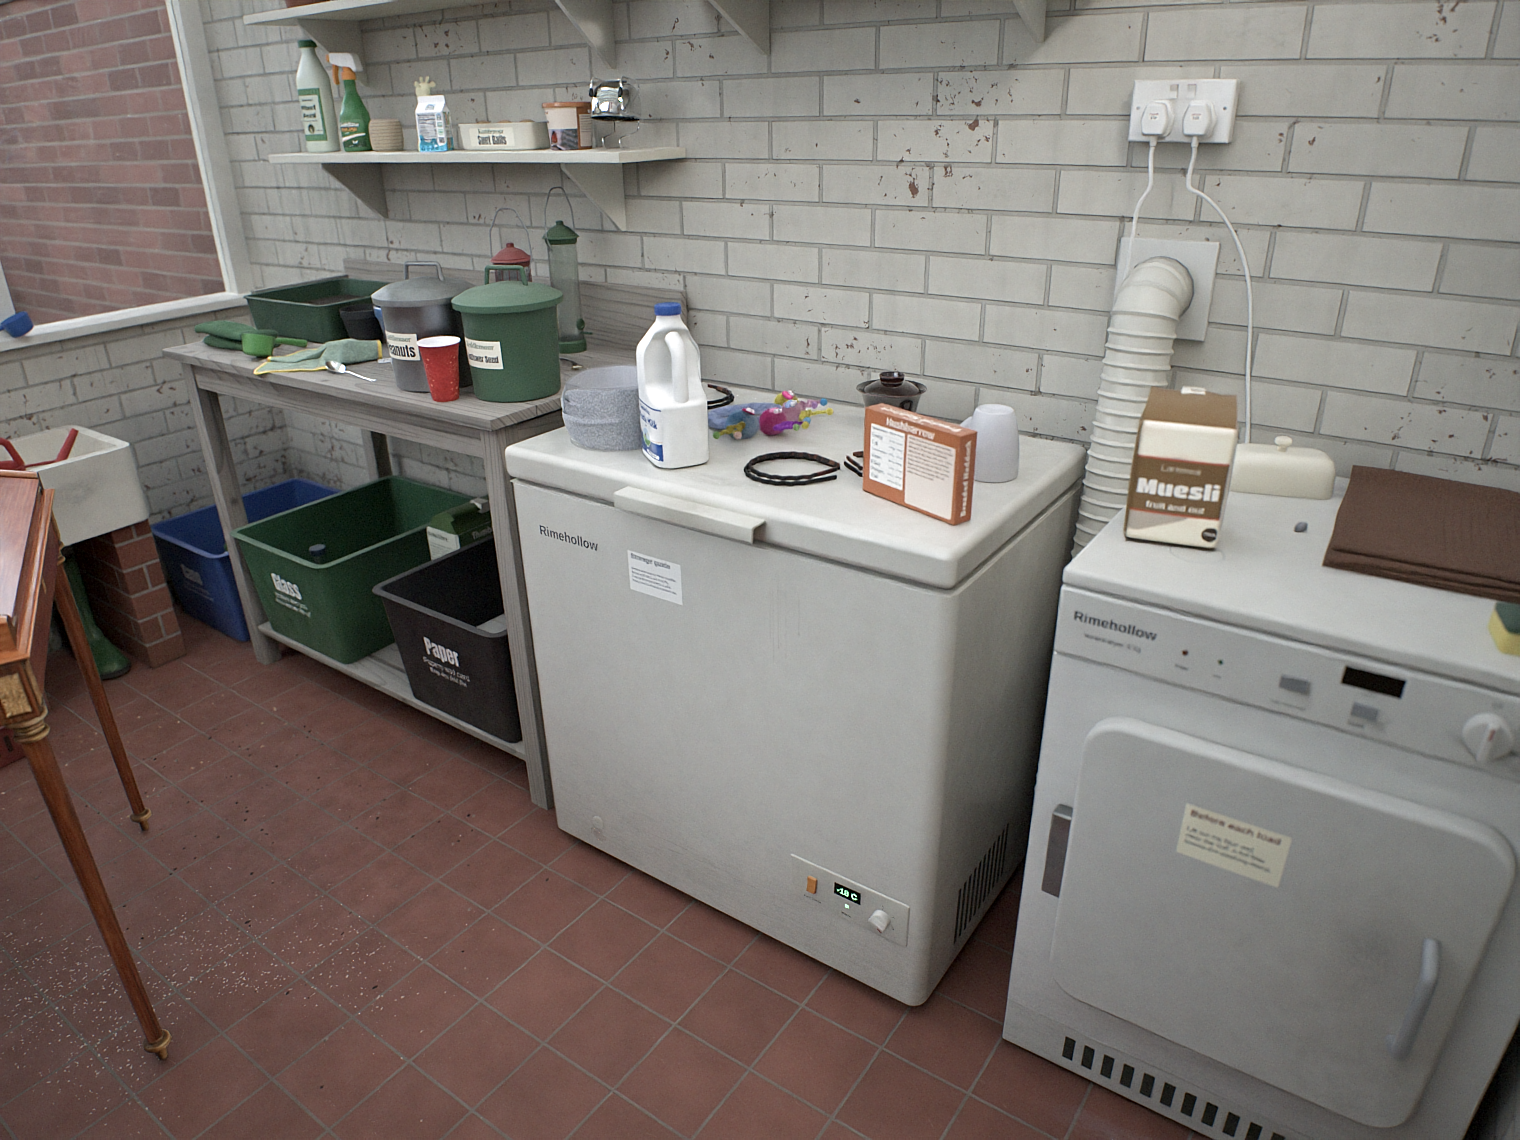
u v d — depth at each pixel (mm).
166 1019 1656
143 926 1853
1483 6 1213
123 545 2595
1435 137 1293
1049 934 1444
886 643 1383
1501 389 1352
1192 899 1243
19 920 1865
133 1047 1603
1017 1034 1560
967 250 1734
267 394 2228
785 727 1558
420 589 2322
